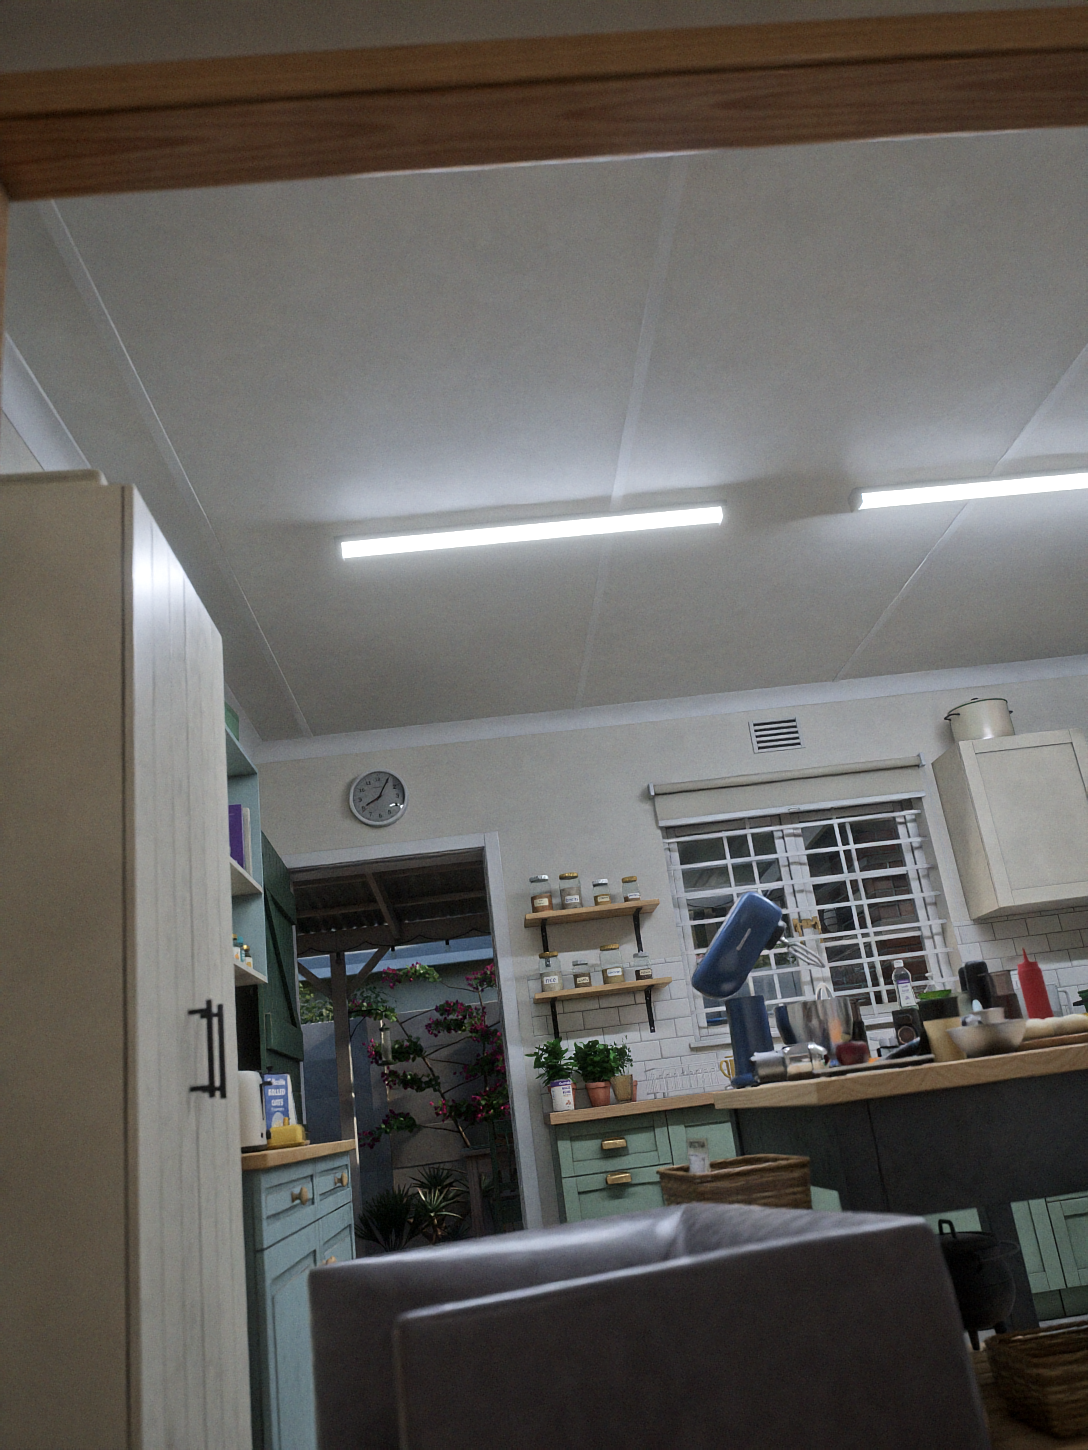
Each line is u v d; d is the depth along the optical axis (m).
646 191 2.237
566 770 5.064
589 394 2.855
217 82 1.452
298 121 1.490
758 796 5.026
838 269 2.524
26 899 1.706
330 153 1.545
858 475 3.412
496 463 3.103
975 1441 1.307
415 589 3.766
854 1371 1.291
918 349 2.845
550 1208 4.459
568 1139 3.999
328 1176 3.104
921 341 2.815
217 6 1.518
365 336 2.541
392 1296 1.724
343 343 2.554
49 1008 1.654
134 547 1.915
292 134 1.508
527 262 2.384
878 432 3.195
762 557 3.864
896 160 2.239
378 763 5.047
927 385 3.002
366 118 1.499
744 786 5.039
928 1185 2.080
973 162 2.269
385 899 6.995
